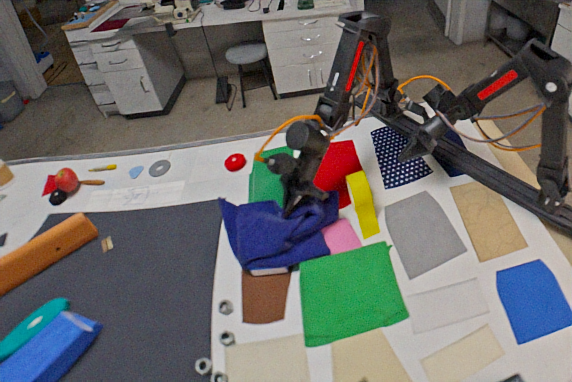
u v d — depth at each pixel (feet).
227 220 2.095
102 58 5.683
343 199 2.453
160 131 6.481
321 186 2.549
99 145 5.743
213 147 2.810
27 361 1.048
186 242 1.936
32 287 1.339
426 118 2.581
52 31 10.429
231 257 1.912
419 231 2.244
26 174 1.986
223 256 1.907
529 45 2.032
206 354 1.302
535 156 6.669
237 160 2.626
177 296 1.574
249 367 1.308
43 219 1.692
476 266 2.019
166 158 2.605
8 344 1.139
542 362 1.458
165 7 5.755
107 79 5.908
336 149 2.941
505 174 2.662
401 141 3.095
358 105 3.512
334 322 1.624
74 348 1.102
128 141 6.039
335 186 2.561
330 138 2.193
